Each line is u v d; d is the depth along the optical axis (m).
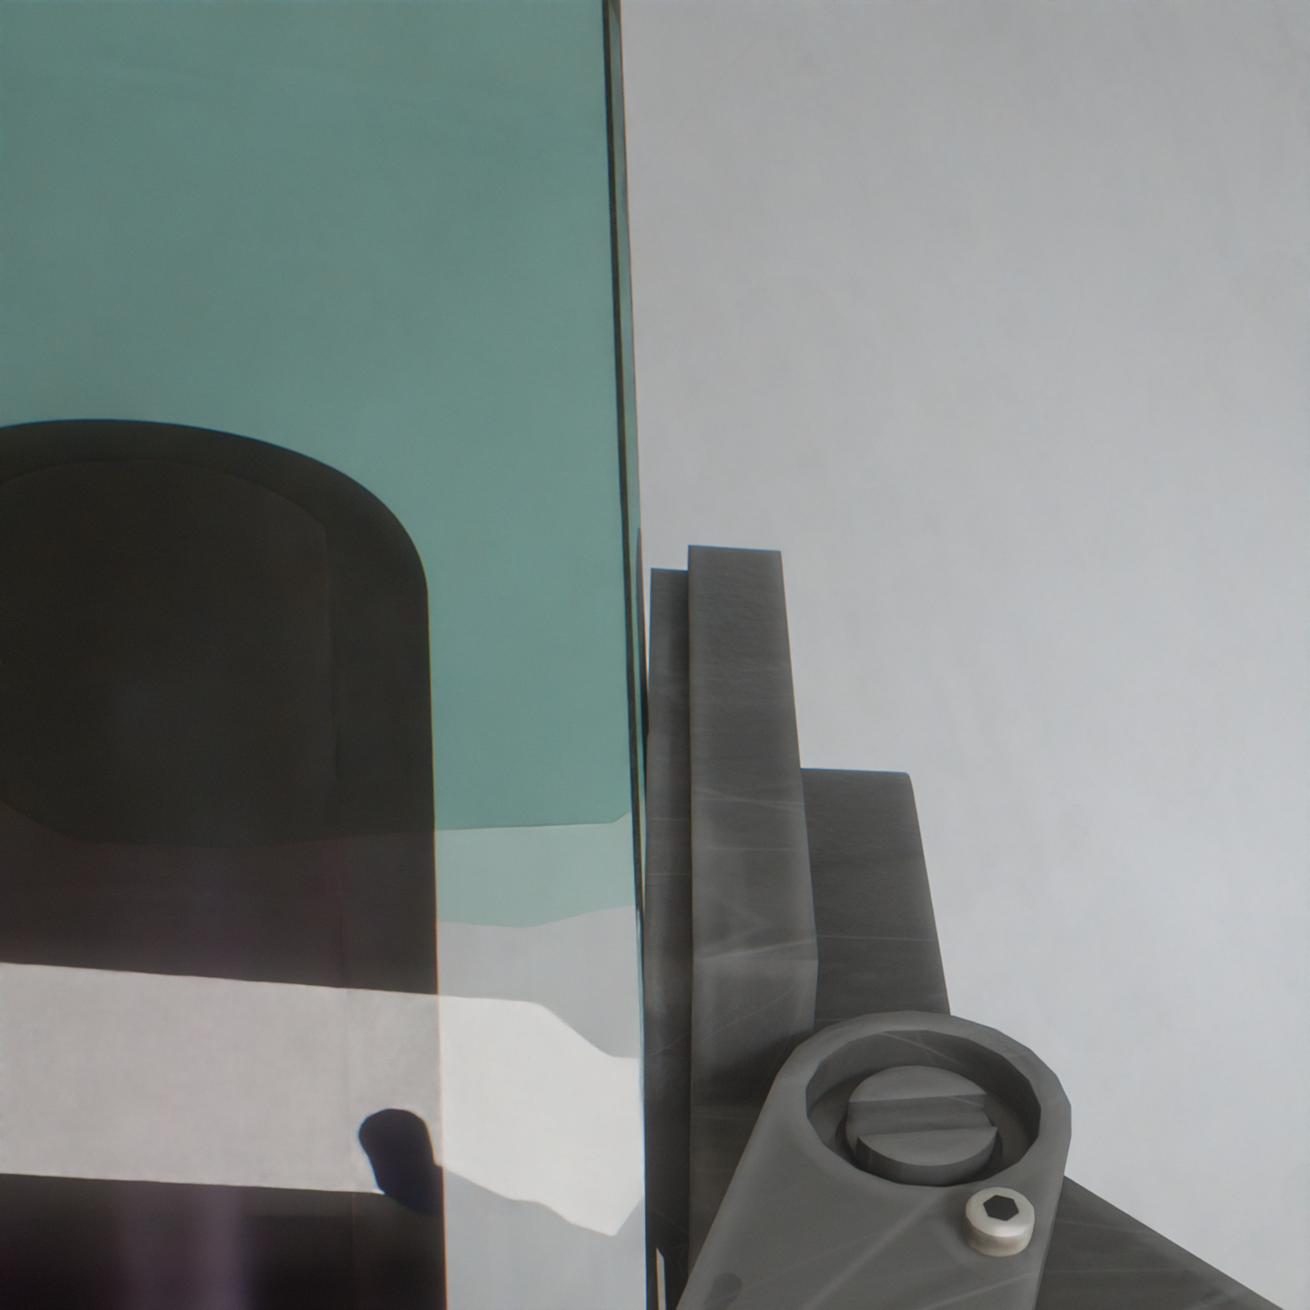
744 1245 0.068
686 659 0.096
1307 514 0.389
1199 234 0.380
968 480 0.372
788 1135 0.073
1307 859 0.394
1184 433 0.382
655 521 0.359
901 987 0.090
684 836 0.085
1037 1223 0.071
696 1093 0.081
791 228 0.362
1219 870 0.389
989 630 0.375
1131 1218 0.080
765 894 0.080
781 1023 0.079
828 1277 0.068
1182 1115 0.391
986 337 0.371
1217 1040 0.392
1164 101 0.376
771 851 0.083
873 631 0.370
